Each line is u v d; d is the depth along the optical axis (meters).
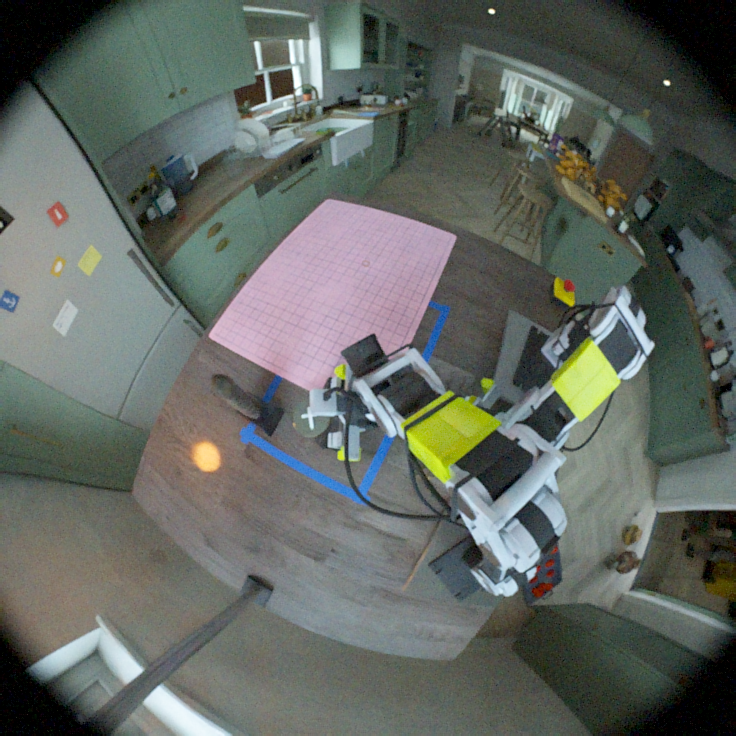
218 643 0.355
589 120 2.638
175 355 0.988
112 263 0.475
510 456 0.184
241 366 0.558
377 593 0.389
